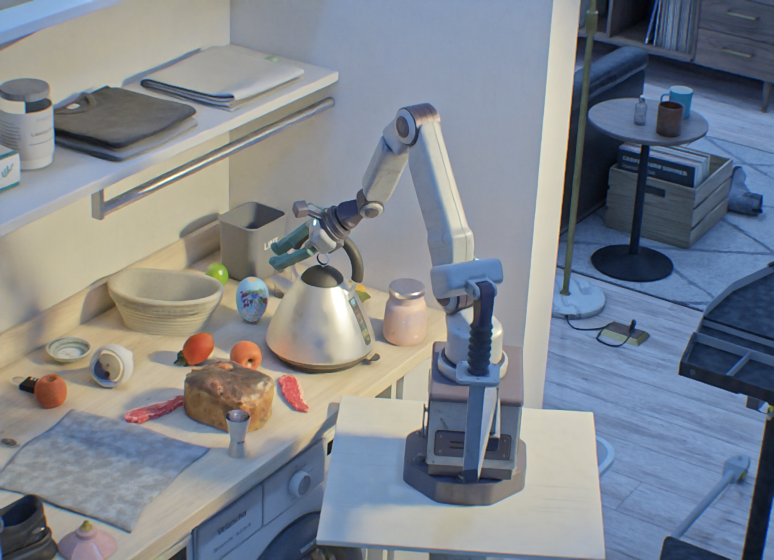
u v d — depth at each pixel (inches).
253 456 124.31
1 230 113.35
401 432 126.77
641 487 189.15
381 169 121.22
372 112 143.59
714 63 302.17
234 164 154.32
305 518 134.63
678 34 306.26
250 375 127.50
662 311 228.84
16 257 133.23
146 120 128.31
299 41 145.26
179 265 151.21
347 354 135.20
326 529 114.91
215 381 126.77
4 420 127.13
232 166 154.54
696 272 239.84
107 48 135.66
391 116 142.64
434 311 146.57
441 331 143.30
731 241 250.03
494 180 139.11
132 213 144.48
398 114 117.13
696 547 172.10
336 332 134.70
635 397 207.44
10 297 133.92
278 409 130.56
